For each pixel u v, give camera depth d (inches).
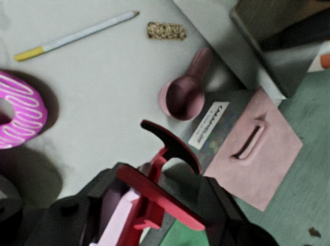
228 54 11.27
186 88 11.29
